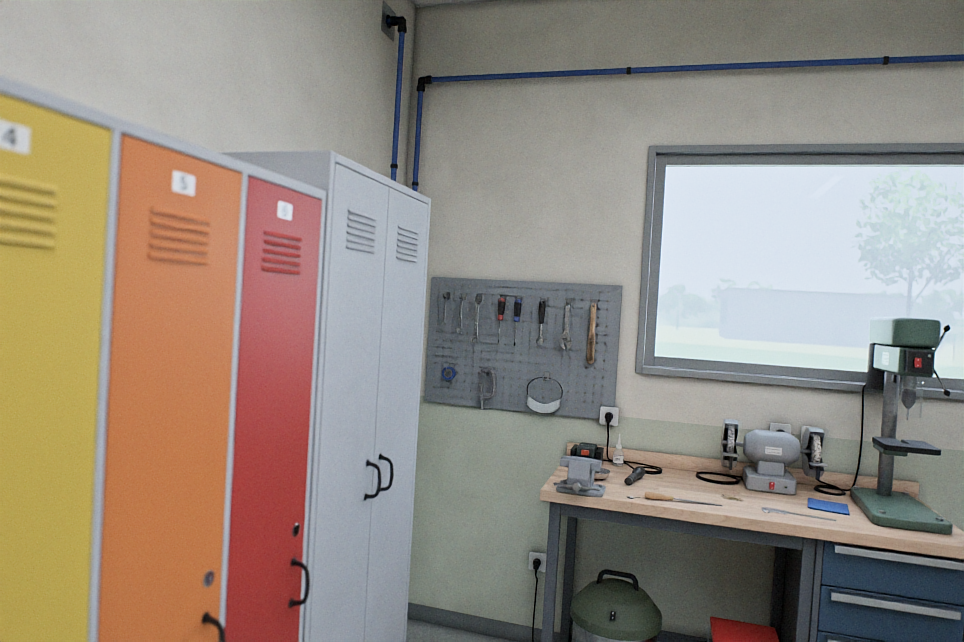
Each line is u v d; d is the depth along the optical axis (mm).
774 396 2708
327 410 1585
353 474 1738
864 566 2092
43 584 872
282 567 1434
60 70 1391
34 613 861
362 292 1726
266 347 1331
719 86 2775
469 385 3073
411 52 3158
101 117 918
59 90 1392
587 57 2938
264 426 1340
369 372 1794
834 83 2646
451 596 3115
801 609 2154
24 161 813
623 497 2320
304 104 2301
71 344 894
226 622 1256
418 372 2144
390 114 2977
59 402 881
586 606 2494
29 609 854
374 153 2847
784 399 2697
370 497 1805
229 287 1208
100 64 1487
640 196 2869
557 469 2674
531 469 3005
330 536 1636
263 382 1328
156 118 1658
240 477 1273
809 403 2669
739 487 2548
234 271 1219
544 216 2992
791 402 2689
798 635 2156
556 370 2954
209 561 1198
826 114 2654
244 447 1280
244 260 1246
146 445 1036
